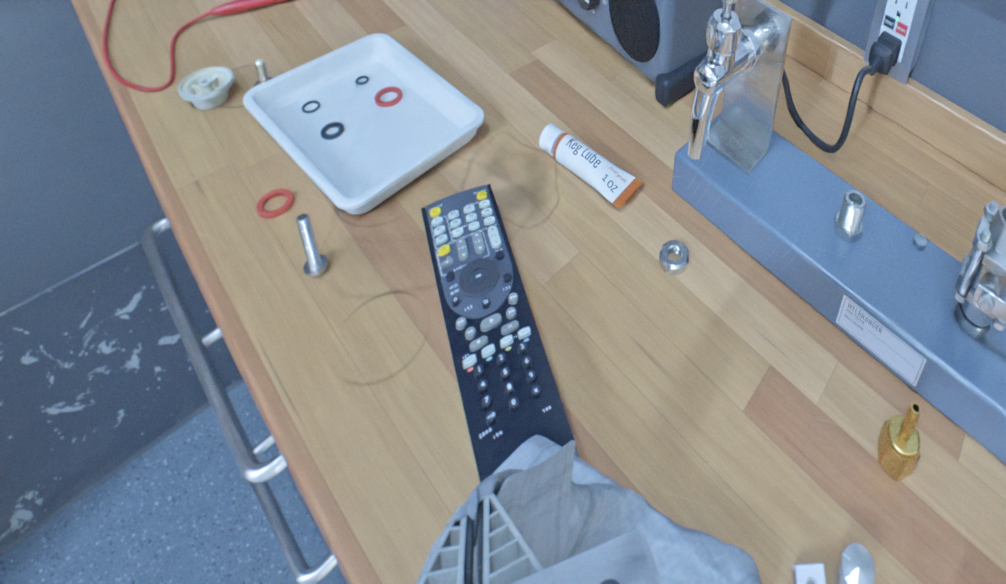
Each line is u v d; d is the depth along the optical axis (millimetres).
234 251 398
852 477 373
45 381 837
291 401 335
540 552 222
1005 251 393
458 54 623
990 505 376
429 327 390
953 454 398
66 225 813
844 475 373
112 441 948
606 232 485
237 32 574
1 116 715
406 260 425
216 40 558
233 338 354
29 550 851
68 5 745
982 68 634
